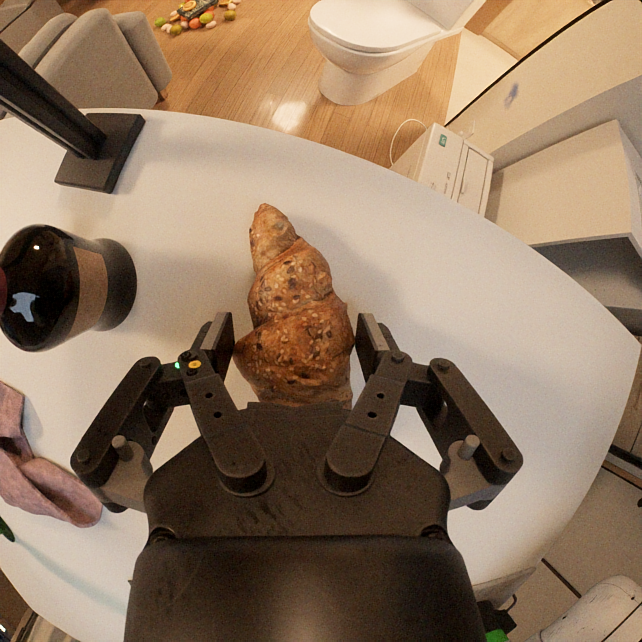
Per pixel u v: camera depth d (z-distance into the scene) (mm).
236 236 170
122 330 166
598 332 221
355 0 553
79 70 370
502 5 685
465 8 475
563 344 212
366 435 72
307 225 175
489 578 246
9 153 128
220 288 172
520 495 227
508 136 595
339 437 71
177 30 829
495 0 673
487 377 202
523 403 211
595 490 1057
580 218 401
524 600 990
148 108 798
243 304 175
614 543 662
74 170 138
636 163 272
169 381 103
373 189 177
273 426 83
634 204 272
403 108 1065
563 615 116
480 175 629
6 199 136
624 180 275
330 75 880
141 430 86
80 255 104
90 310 117
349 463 64
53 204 148
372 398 87
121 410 79
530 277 199
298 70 991
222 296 173
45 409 161
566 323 210
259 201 170
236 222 169
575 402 224
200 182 164
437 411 115
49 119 79
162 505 55
